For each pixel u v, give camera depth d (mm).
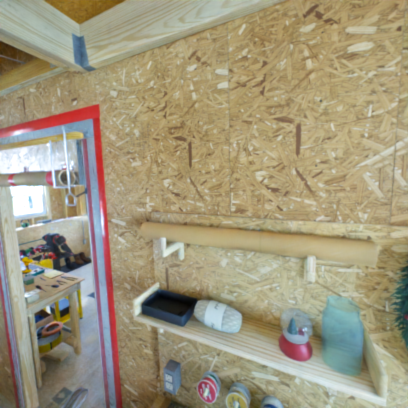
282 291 689
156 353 998
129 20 809
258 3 618
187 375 902
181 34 743
